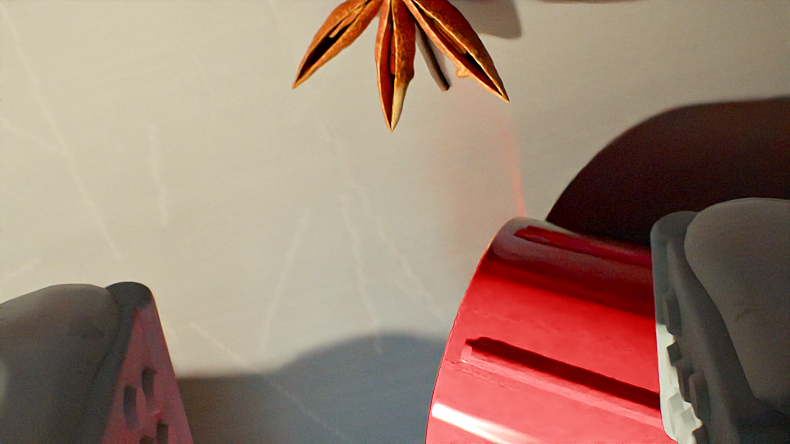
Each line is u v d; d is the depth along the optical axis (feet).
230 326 0.641
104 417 0.292
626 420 0.506
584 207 0.602
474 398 0.526
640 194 0.598
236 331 0.643
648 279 0.529
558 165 0.591
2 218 0.614
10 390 0.298
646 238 0.609
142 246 0.619
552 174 0.594
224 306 0.635
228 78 0.574
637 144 0.585
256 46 0.566
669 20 0.555
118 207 0.609
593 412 0.510
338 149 0.590
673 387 0.337
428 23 0.525
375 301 0.631
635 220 0.605
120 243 0.619
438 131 0.584
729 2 0.550
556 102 0.576
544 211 0.604
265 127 0.586
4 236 0.619
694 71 0.566
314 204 0.605
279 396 0.662
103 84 0.577
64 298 0.322
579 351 0.516
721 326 0.290
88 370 0.303
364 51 0.566
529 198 0.600
